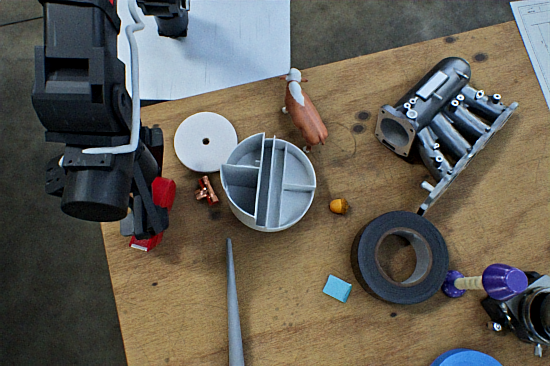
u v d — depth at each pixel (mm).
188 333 622
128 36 405
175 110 699
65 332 1354
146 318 623
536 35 769
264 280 645
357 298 647
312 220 670
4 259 1394
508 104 736
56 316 1363
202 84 779
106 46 374
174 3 660
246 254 652
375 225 624
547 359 643
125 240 647
